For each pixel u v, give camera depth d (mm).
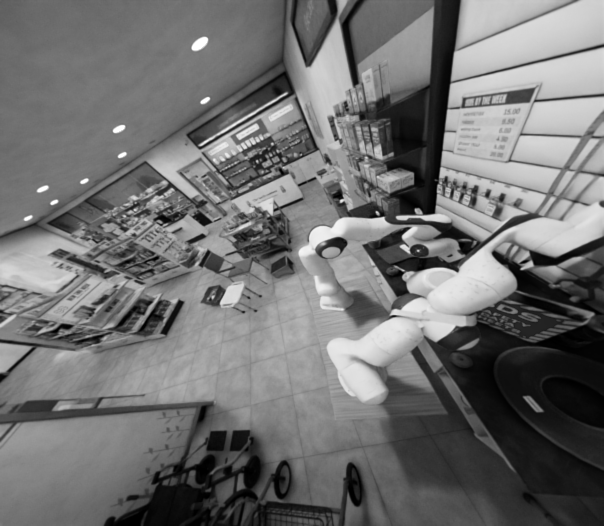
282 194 4855
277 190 4753
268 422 1537
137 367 2733
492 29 552
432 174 1067
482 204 863
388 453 1152
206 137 5113
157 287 4705
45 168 2907
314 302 1273
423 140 1031
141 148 4755
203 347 2481
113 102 2188
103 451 1133
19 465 895
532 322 598
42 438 978
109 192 6240
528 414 547
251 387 1813
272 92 4449
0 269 5347
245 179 6147
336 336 1032
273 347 2042
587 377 552
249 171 5941
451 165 927
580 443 478
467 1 576
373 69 758
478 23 577
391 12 828
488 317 734
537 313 553
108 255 4272
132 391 2420
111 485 1103
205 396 1943
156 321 2980
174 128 4609
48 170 3036
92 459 1085
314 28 1674
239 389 1848
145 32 1500
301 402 1546
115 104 2249
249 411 1660
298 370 1749
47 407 1899
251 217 2987
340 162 2080
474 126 717
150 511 1036
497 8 521
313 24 1653
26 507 866
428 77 809
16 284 5465
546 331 592
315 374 1662
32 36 1108
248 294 2935
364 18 1007
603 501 806
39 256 6296
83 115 2119
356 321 1048
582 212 420
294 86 4211
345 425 1329
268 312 2465
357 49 1205
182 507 992
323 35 1562
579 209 545
